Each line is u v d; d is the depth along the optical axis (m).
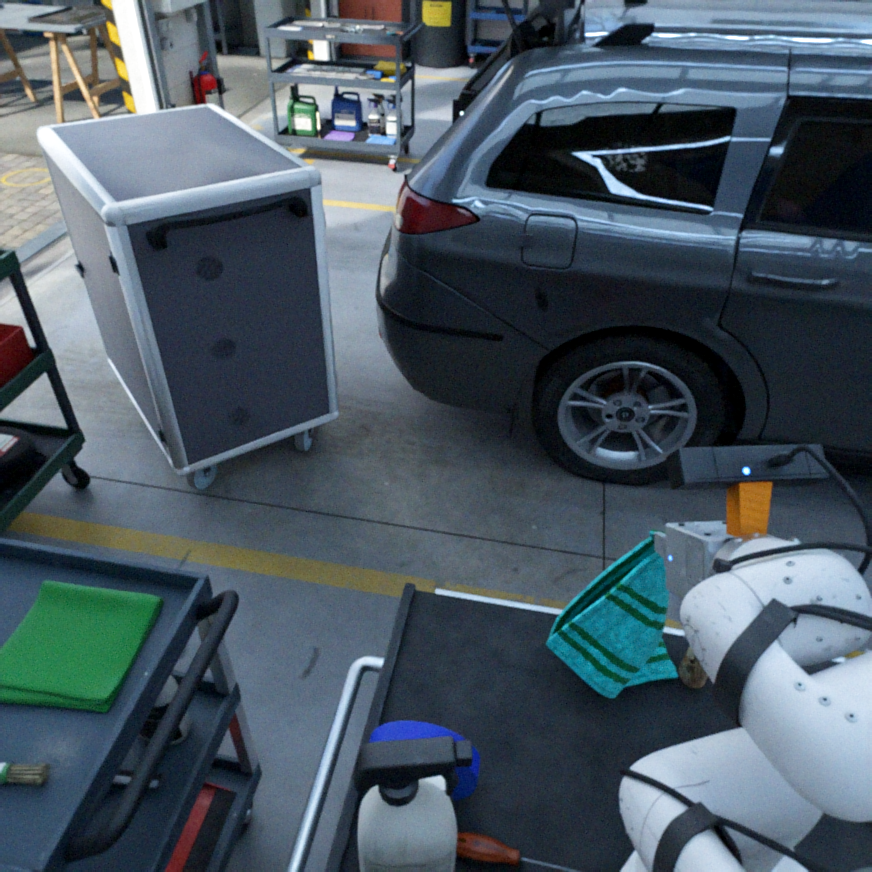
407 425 2.870
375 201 4.751
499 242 2.129
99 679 1.021
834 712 0.409
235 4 8.225
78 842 0.835
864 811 0.398
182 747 1.285
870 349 2.089
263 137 2.266
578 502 2.546
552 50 2.074
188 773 1.249
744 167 1.991
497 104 2.083
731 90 1.957
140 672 1.046
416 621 0.974
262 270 2.114
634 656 0.830
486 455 2.736
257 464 2.665
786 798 0.532
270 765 1.782
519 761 0.825
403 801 0.581
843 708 0.409
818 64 1.932
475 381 2.463
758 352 2.160
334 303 3.646
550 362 2.411
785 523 2.487
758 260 2.025
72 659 1.047
